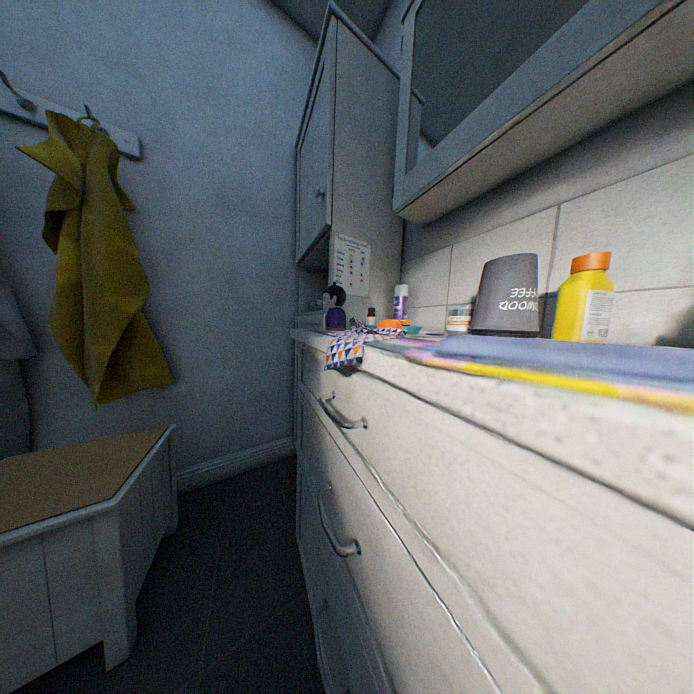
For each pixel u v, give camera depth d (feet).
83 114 1.819
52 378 1.887
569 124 0.962
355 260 1.914
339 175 1.732
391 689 0.581
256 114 2.536
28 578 1.054
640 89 0.815
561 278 1.106
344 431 0.888
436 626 0.425
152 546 1.642
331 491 1.037
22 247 1.723
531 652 0.294
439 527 0.437
